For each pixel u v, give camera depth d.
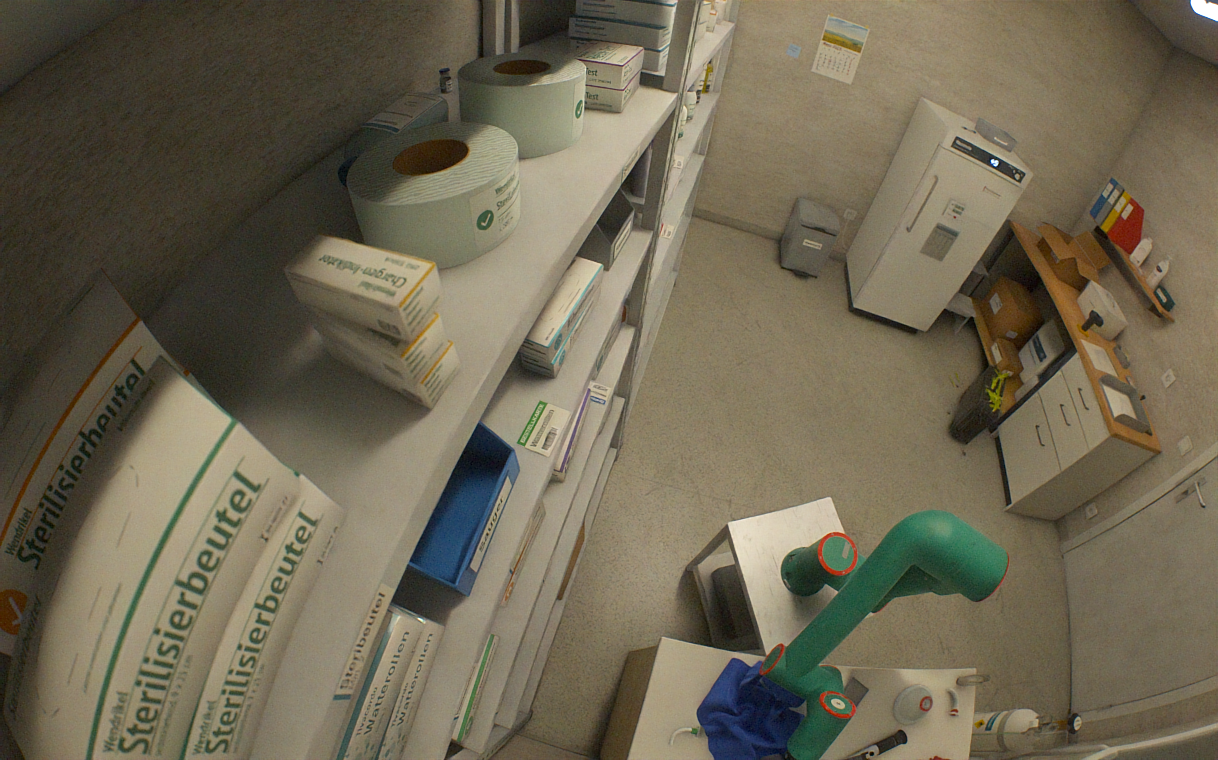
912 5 1.822
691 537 1.785
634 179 1.086
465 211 0.354
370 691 0.274
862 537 1.859
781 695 0.800
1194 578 0.811
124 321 0.145
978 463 2.208
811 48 2.218
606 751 1.018
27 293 0.112
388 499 0.244
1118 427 1.342
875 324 2.853
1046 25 1.535
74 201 0.151
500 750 0.854
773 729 0.712
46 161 0.103
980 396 2.149
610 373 1.173
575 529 1.250
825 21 2.070
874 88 2.276
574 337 0.773
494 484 0.593
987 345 2.683
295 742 0.128
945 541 0.614
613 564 1.665
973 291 2.986
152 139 0.227
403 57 0.584
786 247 2.999
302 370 0.289
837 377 2.488
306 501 0.189
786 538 1.214
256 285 0.334
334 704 0.159
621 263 0.943
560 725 1.212
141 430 0.114
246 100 0.336
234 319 0.304
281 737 0.126
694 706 0.780
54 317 0.150
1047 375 1.944
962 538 0.611
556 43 0.962
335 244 0.251
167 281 0.303
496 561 0.526
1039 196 2.326
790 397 2.345
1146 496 1.315
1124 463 1.447
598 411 1.093
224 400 0.253
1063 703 1.196
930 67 2.052
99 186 0.178
